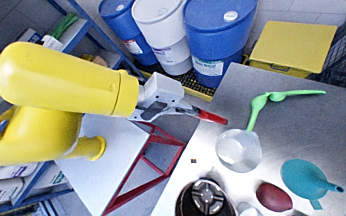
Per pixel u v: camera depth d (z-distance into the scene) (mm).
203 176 460
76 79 136
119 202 591
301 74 829
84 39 1356
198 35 783
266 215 376
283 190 352
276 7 928
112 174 537
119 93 165
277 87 490
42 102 129
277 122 450
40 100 127
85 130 672
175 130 1492
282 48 857
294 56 815
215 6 789
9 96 115
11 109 324
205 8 810
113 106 168
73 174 597
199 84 1448
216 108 533
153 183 932
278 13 954
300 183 351
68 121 177
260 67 951
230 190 422
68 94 135
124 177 528
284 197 333
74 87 135
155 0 1019
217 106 535
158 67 1730
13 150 135
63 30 1007
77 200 1558
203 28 725
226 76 570
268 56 867
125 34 1298
